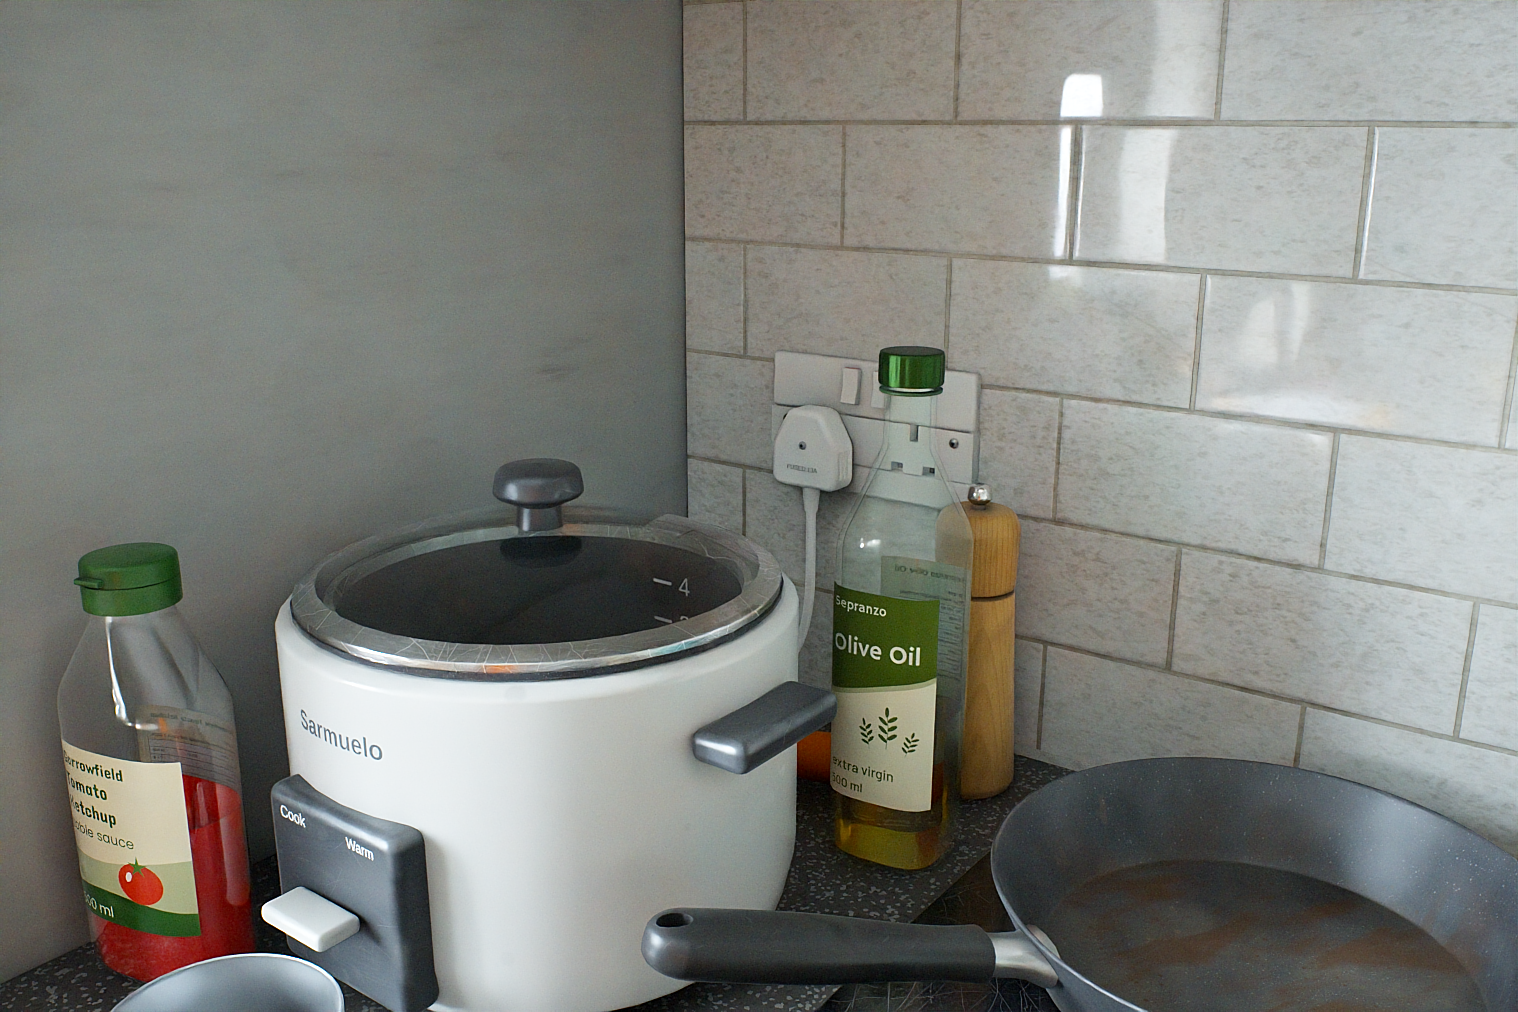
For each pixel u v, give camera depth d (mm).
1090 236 720
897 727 656
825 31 791
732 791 552
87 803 567
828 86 797
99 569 539
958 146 755
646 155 845
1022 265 748
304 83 639
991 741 750
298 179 645
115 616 543
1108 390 733
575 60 781
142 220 584
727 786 549
